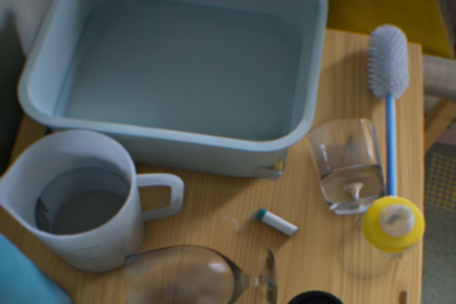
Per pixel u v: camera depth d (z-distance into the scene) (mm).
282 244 653
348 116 701
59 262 628
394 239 539
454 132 1602
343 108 703
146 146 596
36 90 574
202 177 665
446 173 1656
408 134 702
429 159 1663
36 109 546
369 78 718
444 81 990
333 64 719
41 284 487
